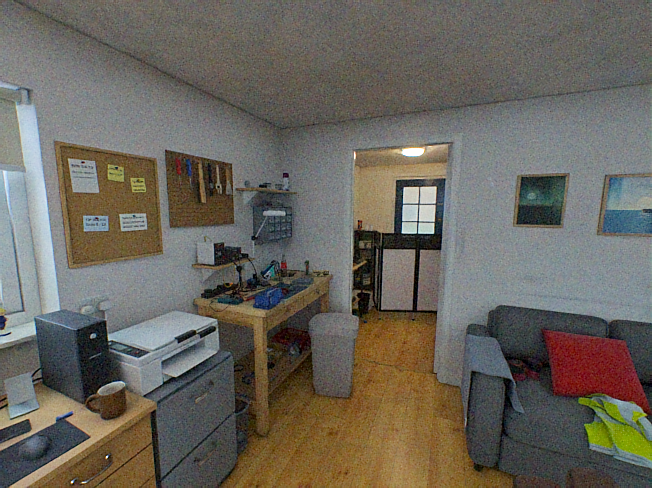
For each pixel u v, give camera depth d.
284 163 2.817
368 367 2.667
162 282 1.724
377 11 1.123
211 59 1.497
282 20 1.182
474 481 1.553
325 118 2.449
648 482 1.290
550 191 1.987
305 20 1.181
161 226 1.696
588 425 1.383
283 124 2.637
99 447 0.926
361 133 2.477
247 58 1.483
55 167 1.227
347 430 1.904
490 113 2.082
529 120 1.995
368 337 3.293
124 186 1.480
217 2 1.080
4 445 0.879
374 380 2.465
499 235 2.151
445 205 2.377
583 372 1.606
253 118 2.404
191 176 1.842
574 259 1.986
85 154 1.315
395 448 1.764
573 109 1.894
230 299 1.834
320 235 2.753
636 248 1.850
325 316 2.318
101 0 1.077
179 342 1.285
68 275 1.292
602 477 0.483
